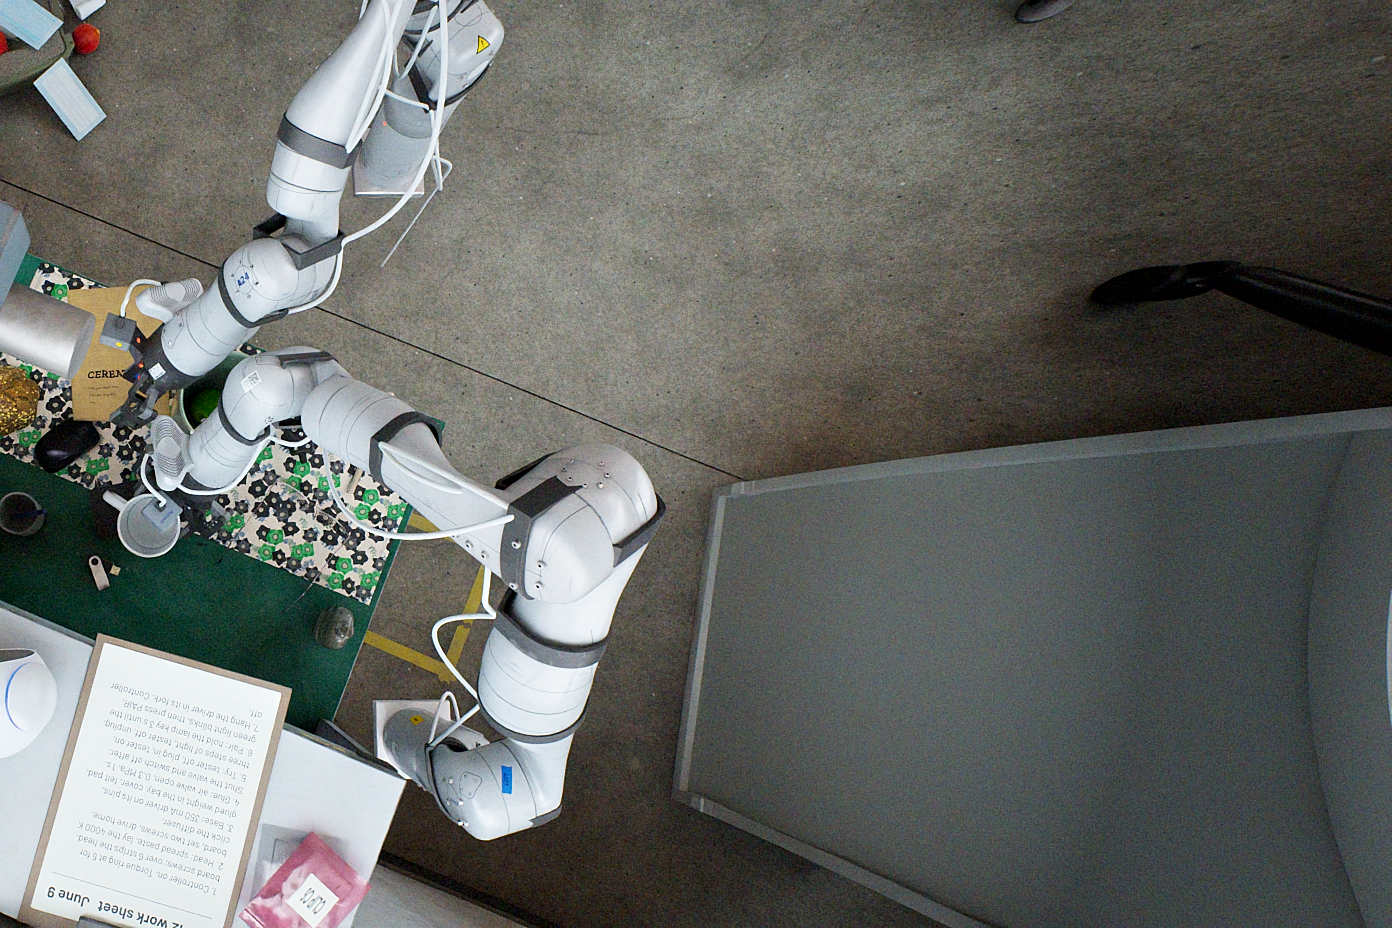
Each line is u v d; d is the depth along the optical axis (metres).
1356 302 1.924
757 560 1.832
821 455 2.012
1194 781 1.287
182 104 2.118
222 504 1.215
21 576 1.203
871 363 2.037
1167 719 1.303
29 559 1.206
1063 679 1.364
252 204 2.087
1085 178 2.079
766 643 1.759
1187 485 1.339
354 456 0.706
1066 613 1.374
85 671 0.839
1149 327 2.041
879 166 2.092
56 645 0.842
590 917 1.889
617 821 1.913
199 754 0.826
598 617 0.644
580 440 2.017
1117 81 2.099
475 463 2.010
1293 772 1.250
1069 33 2.113
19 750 0.764
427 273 2.066
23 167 2.099
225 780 0.823
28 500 1.208
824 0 2.138
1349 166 2.070
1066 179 2.079
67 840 0.817
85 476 1.219
